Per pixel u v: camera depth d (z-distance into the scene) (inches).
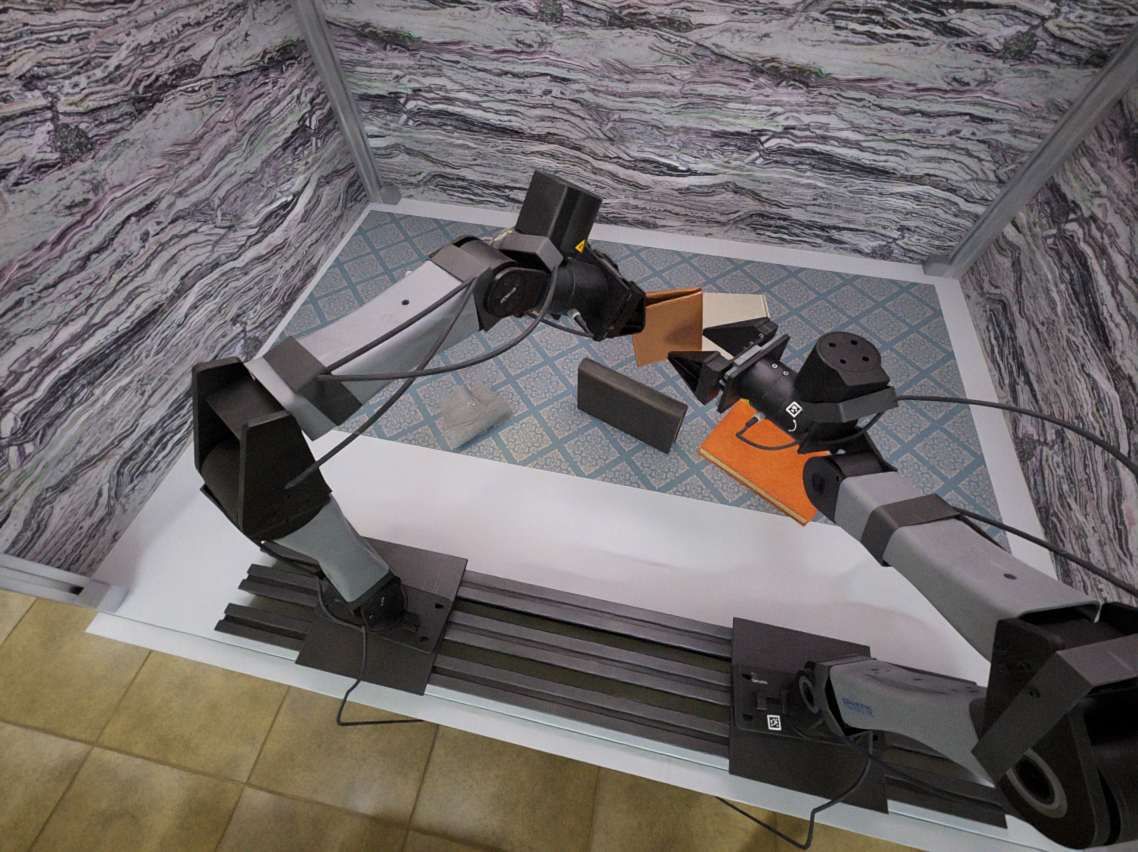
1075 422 30.07
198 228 32.39
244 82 33.83
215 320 34.93
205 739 49.69
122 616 28.30
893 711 15.87
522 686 24.91
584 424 35.47
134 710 51.09
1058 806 10.27
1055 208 34.58
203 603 28.65
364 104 43.34
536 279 17.12
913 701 14.96
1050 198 35.19
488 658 27.02
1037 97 32.99
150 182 28.88
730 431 34.03
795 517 31.34
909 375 37.94
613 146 41.84
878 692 16.61
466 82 39.94
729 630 26.33
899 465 33.59
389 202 50.13
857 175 39.65
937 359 38.83
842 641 25.81
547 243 17.04
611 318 20.79
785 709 23.39
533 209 17.15
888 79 33.87
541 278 17.32
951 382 37.55
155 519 31.52
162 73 28.46
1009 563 12.87
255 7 33.64
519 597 27.56
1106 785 9.77
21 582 24.75
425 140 45.02
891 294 42.94
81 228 25.85
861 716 17.68
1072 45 30.46
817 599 28.74
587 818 46.21
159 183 29.40
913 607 28.48
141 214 28.70
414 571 27.86
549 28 35.54
